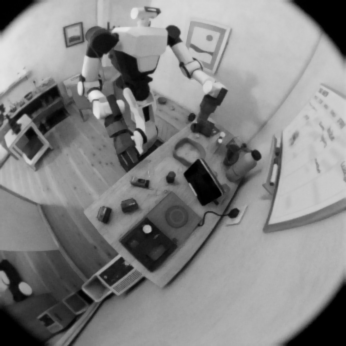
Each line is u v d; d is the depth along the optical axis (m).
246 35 0.456
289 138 0.337
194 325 0.120
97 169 1.443
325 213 0.077
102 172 1.434
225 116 1.192
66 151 1.499
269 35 0.322
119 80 0.676
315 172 0.142
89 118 1.837
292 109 0.424
